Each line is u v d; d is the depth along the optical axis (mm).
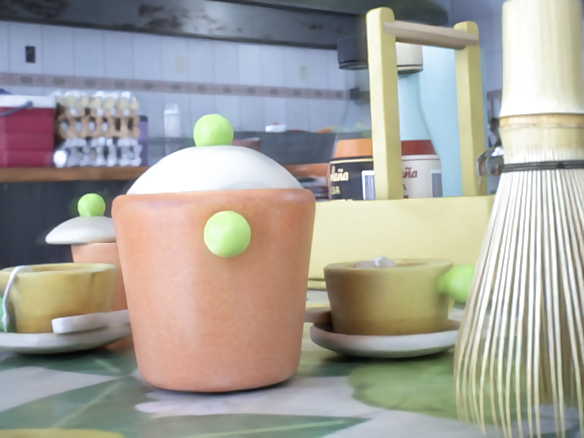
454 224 507
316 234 599
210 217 277
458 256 505
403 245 538
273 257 285
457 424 239
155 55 5535
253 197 281
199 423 252
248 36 5965
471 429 233
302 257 298
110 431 247
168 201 280
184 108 5635
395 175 564
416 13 5703
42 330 373
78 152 2911
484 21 6935
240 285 280
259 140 2924
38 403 287
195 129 312
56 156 2782
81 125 2924
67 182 2791
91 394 297
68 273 372
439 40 602
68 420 262
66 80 5169
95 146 2935
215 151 299
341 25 6473
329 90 6371
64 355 379
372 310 334
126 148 2989
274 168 301
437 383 291
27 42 5043
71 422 260
